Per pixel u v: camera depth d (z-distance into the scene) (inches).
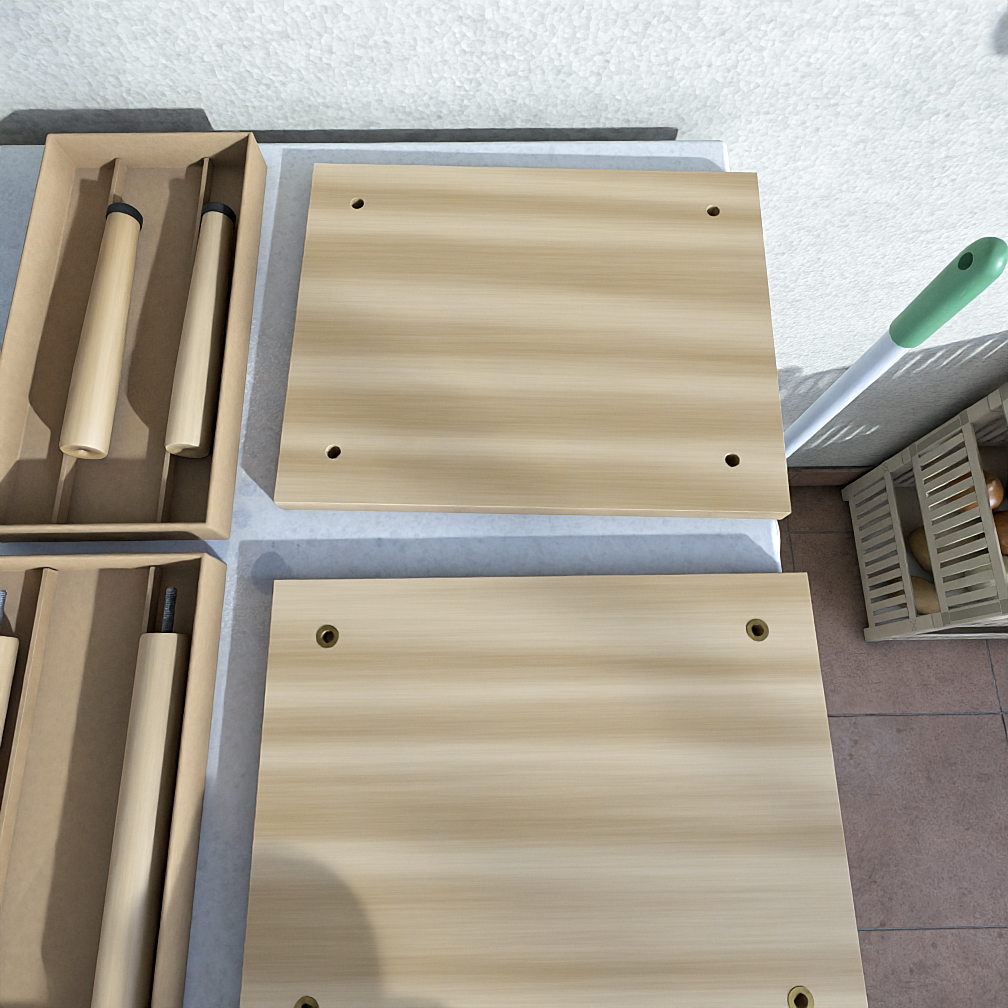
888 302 28.89
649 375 16.35
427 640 14.57
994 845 44.72
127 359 16.90
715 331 16.70
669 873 13.35
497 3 16.38
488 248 17.32
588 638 14.60
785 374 35.06
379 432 15.90
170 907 12.72
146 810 13.16
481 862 13.38
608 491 15.53
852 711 47.02
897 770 45.97
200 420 15.56
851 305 29.07
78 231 17.93
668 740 14.04
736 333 16.69
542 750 13.97
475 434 15.90
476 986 12.79
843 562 49.94
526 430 15.93
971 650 48.24
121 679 14.76
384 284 17.00
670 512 15.58
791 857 13.44
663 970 12.88
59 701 14.62
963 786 45.72
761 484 15.60
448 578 14.95
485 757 13.92
